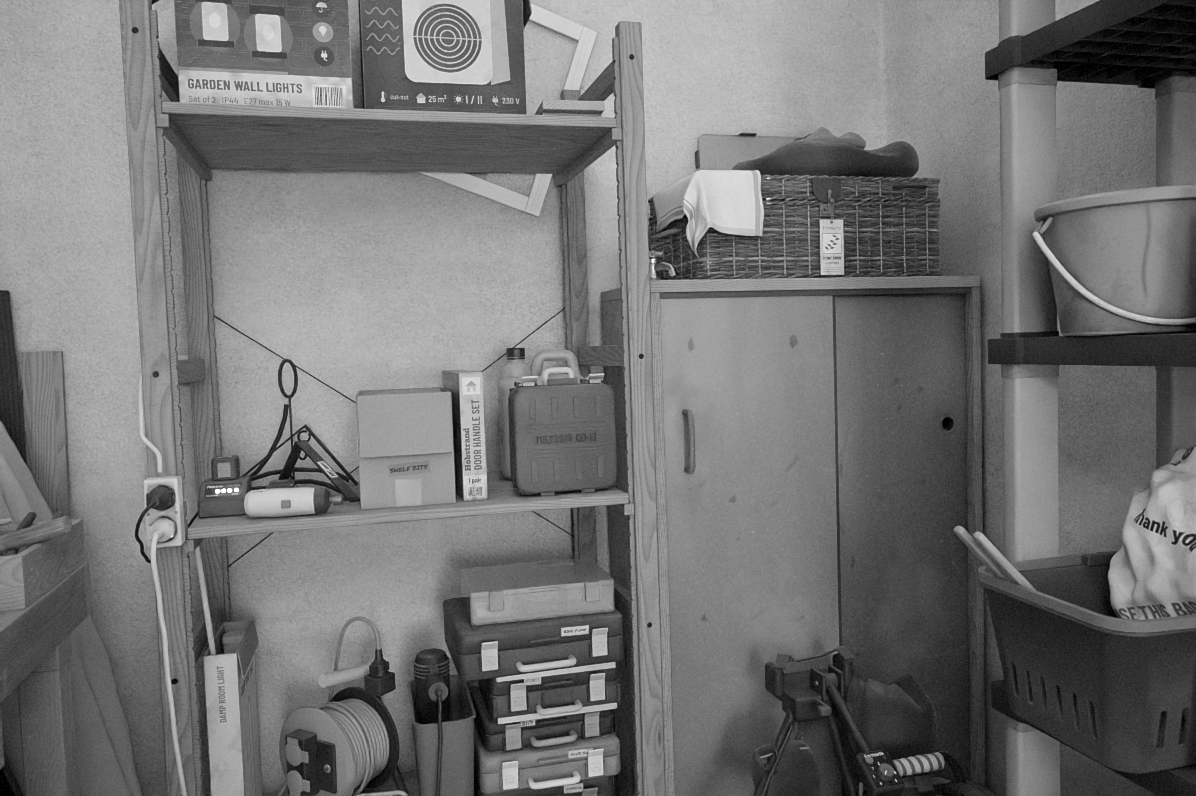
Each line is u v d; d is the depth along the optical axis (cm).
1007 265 141.1
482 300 217.9
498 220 218.1
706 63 230.4
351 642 213.5
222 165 193.4
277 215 204.9
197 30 157.7
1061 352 130.8
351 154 186.9
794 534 199.1
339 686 213.2
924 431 208.8
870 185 200.4
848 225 199.3
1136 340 118.3
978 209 210.4
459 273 216.1
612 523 223.1
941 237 223.4
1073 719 122.0
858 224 200.1
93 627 176.4
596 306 225.6
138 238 150.5
